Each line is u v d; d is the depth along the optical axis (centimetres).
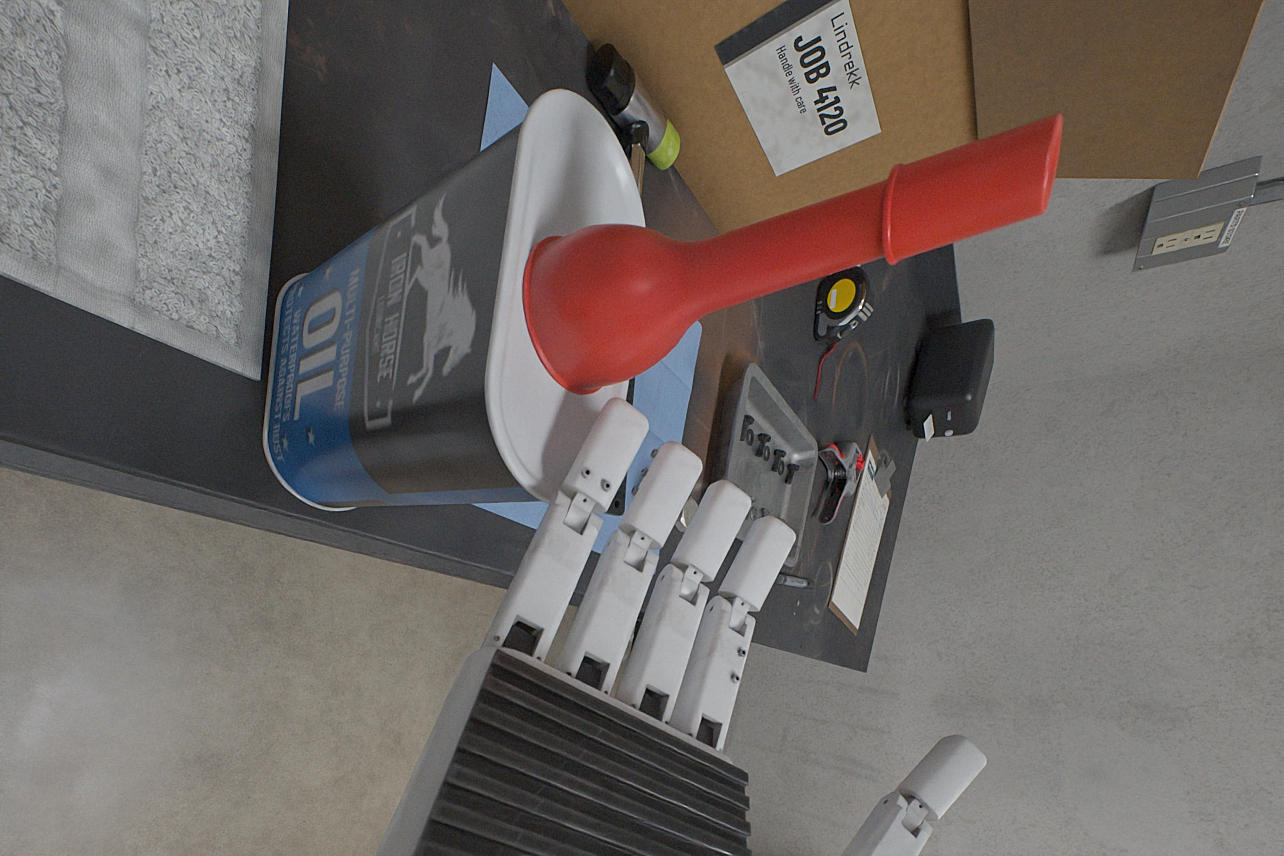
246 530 92.4
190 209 19.0
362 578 109.9
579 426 15.5
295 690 103.8
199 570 88.3
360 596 110.3
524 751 10.0
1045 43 26.6
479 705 9.7
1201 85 25.4
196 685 91.0
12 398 16.9
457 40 25.3
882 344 85.1
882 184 9.2
